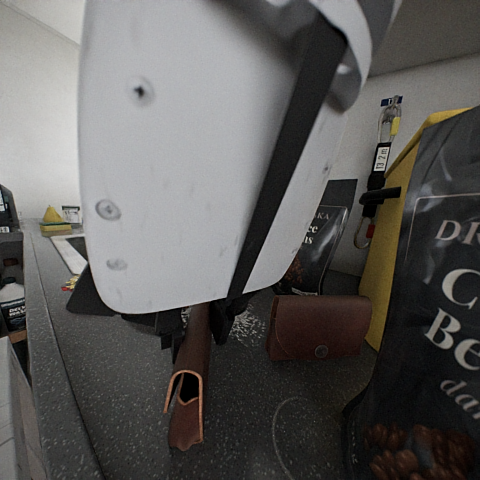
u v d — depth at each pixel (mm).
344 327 163
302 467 90
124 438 95
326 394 134
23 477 113
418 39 252
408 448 53
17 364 220
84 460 75
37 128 882
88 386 122
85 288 60
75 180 1083
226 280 73
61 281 273
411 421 56
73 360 141
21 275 679
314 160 57
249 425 110
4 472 101
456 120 64
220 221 52
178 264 55
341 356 165
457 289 54
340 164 412
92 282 60
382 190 194
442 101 292
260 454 95
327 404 126
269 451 97
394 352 73
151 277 54
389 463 57
